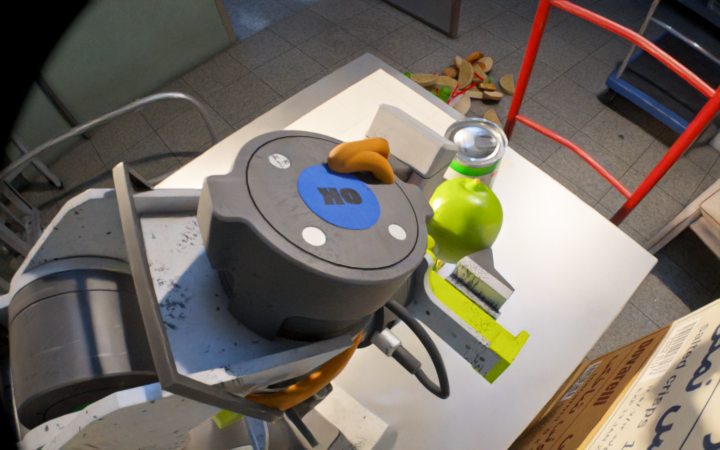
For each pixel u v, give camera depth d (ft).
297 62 6.288
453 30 6.362
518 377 1.357
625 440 1.072
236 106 5.846
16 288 0.338
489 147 1.353
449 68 5.991
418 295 0.694
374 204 0.372
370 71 2.049
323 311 0.328
